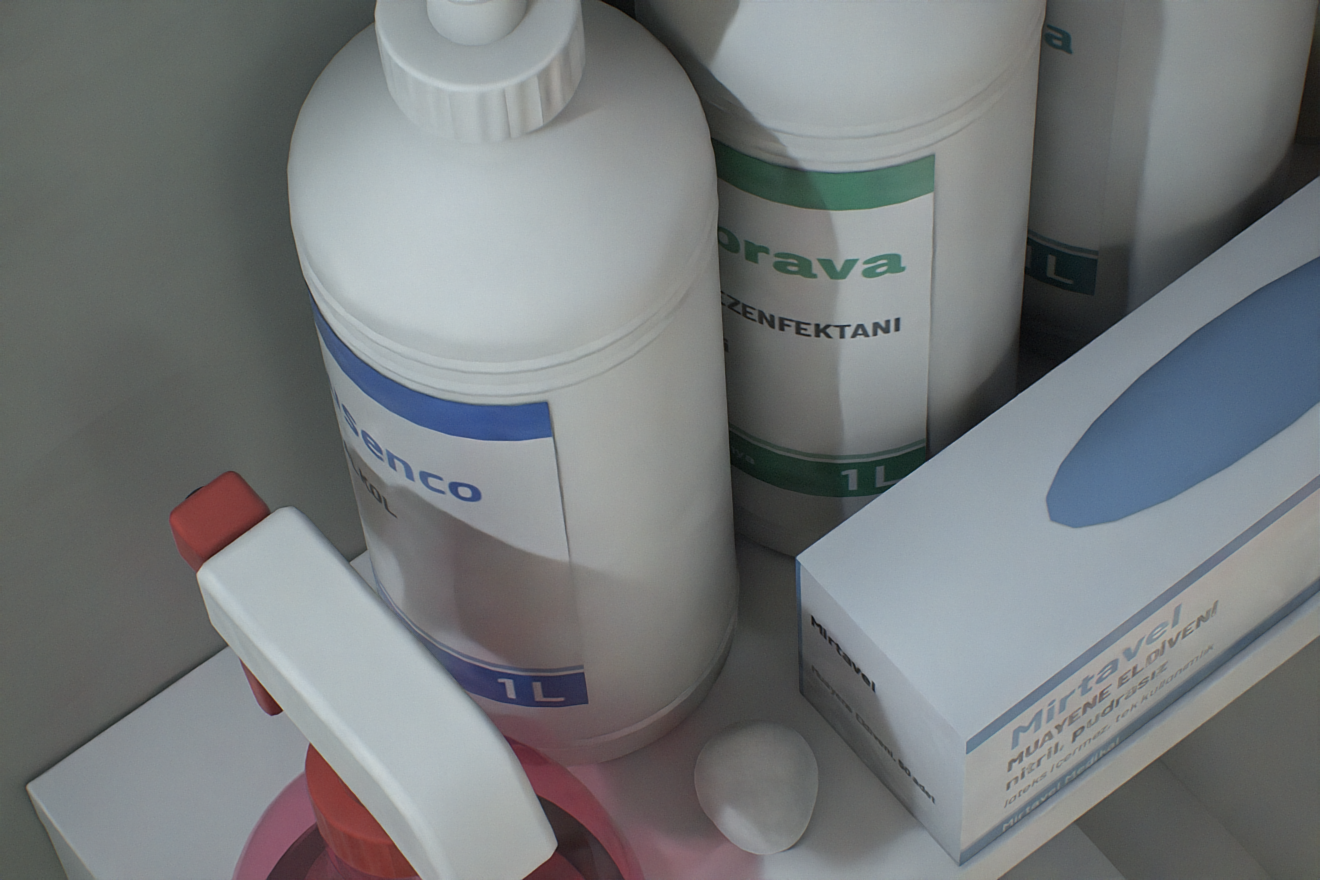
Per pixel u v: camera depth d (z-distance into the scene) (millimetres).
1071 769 828
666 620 796
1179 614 802
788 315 769
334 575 697
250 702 853
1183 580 788
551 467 721
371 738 680
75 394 749
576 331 684
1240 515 793
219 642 859
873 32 698
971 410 821
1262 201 844
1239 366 806
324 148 692
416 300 680
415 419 713
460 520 742
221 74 705
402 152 678
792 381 791
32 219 699
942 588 788
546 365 690
